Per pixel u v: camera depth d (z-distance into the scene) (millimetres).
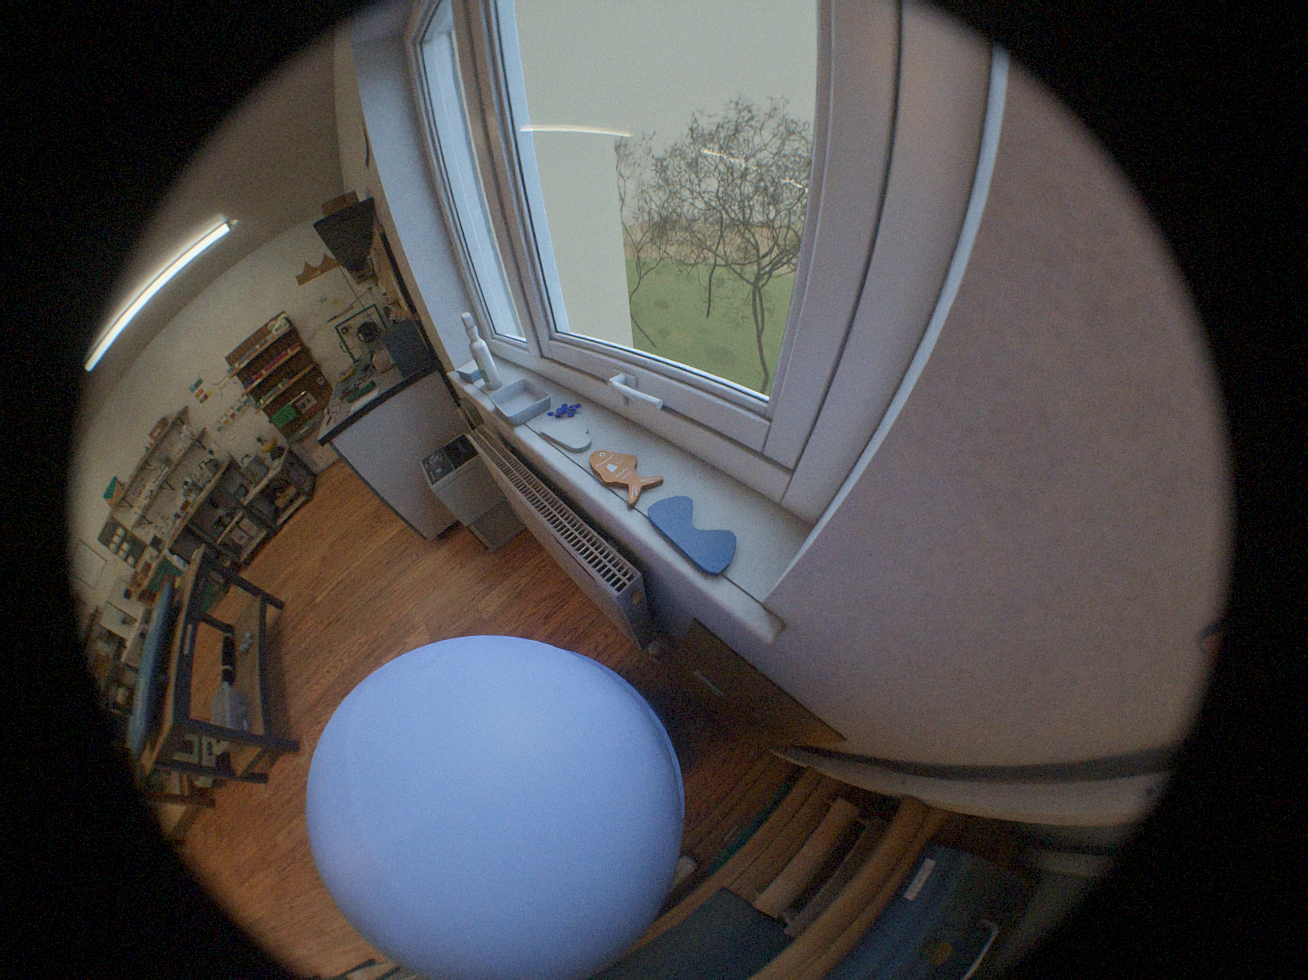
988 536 97
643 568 608
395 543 1523
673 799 220
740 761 833
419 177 376
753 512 406
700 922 277
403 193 381
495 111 192
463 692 190
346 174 516
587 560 549
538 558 1414
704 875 529
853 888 144
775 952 190
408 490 1207
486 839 104
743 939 233
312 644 1074
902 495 130
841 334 214
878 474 136
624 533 548
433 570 1394
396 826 86
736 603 327
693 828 696
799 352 257
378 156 250
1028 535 77
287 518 1800
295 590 1301
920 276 129
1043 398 51
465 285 707
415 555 1460
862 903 125
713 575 349
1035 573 78
